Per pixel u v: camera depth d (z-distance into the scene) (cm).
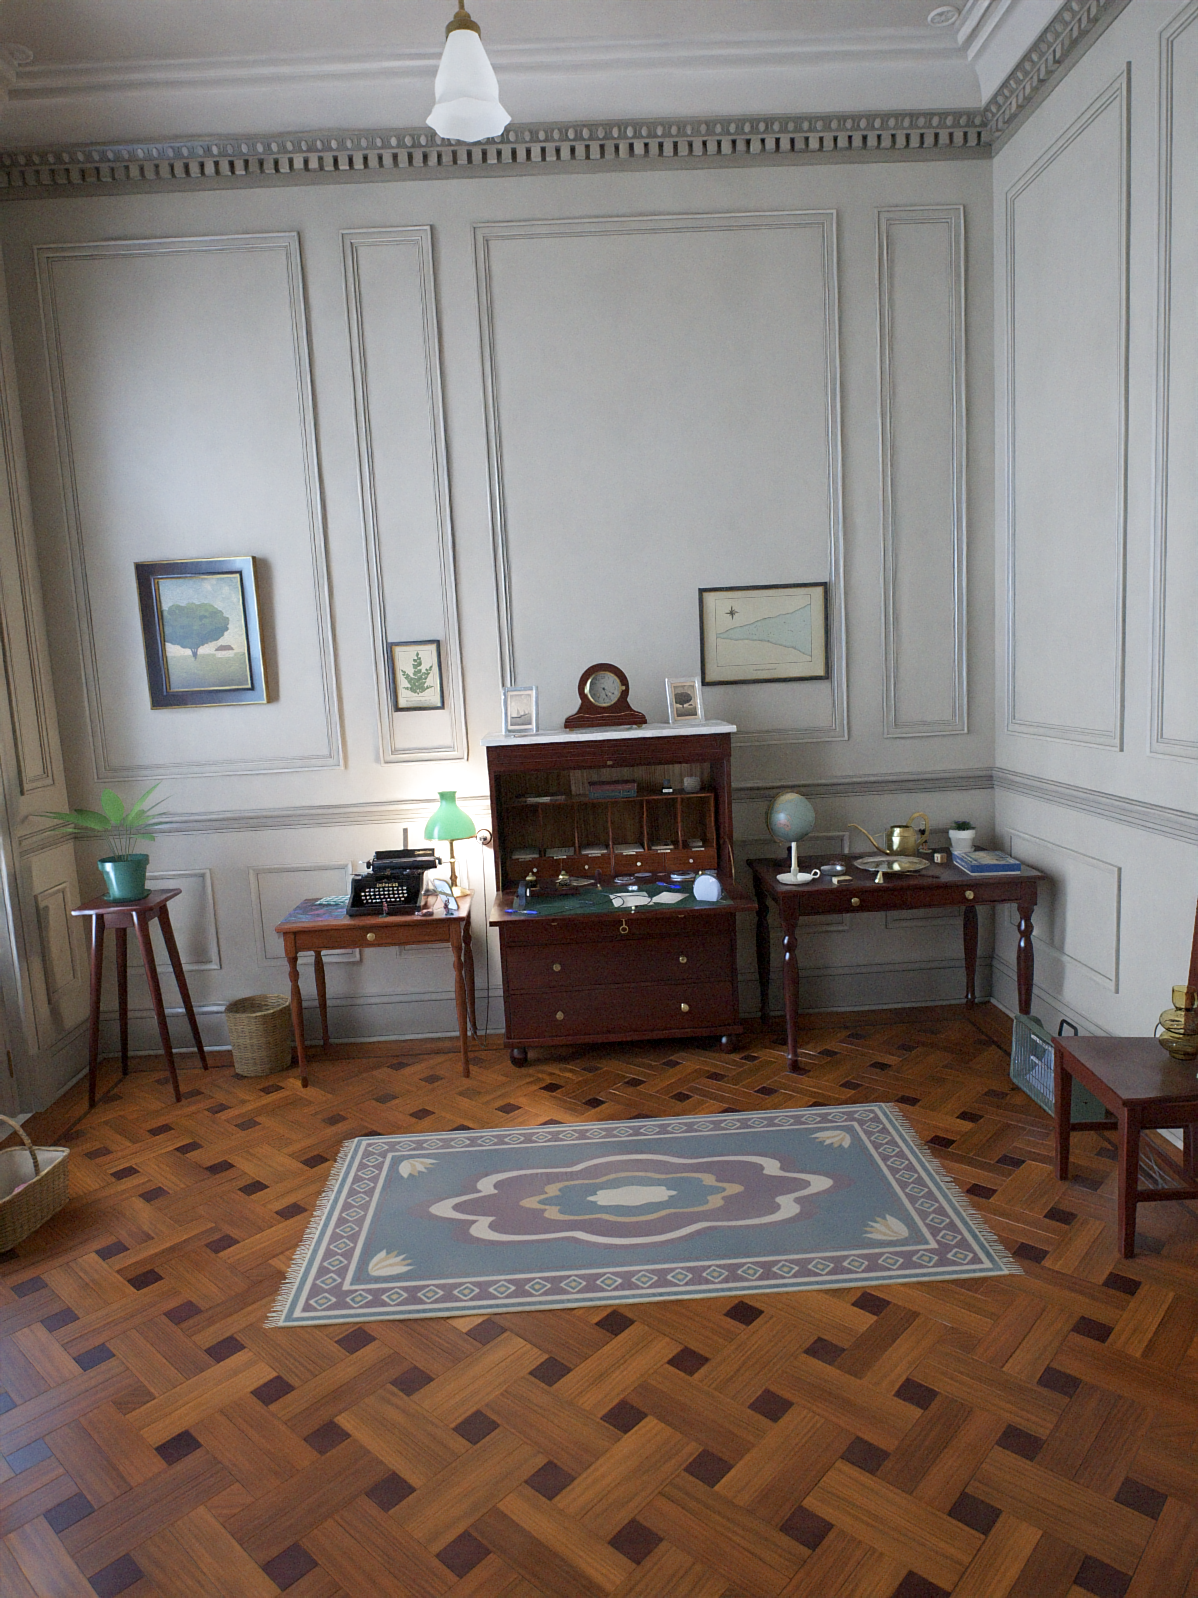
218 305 417.6
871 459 435.3
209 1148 362.0
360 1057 441.1
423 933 403.5
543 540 435.2
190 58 380.5
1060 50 354.4
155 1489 208.4
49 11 350.9
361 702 441.8
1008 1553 183.1
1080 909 386.6
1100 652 361.7
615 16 372.9
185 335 418.7
